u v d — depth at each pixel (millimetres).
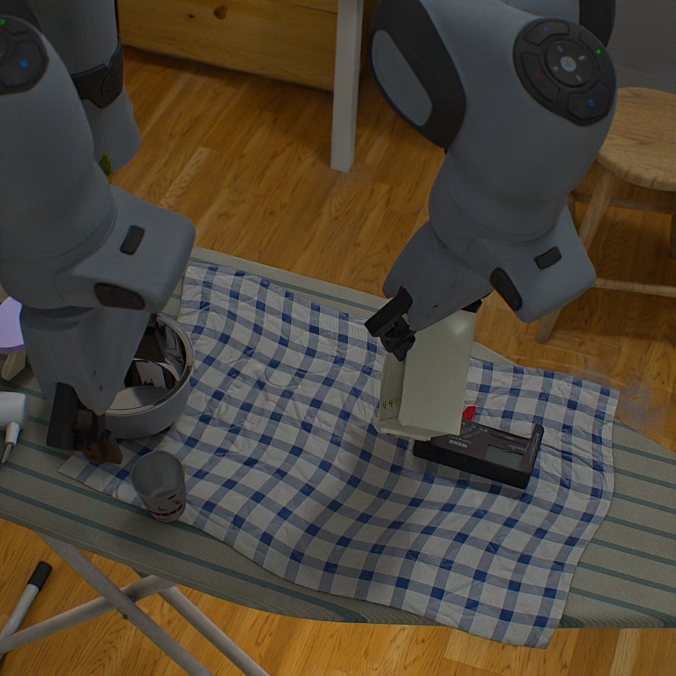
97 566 1954
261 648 1865
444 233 795
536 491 1038
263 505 1017
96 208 676
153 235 701
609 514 1024
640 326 2391
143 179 2643
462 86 701
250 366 1125
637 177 2033
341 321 1169
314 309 1179
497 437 1047
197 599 1922
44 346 738
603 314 2410
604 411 1103
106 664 1828
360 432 1077
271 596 957
